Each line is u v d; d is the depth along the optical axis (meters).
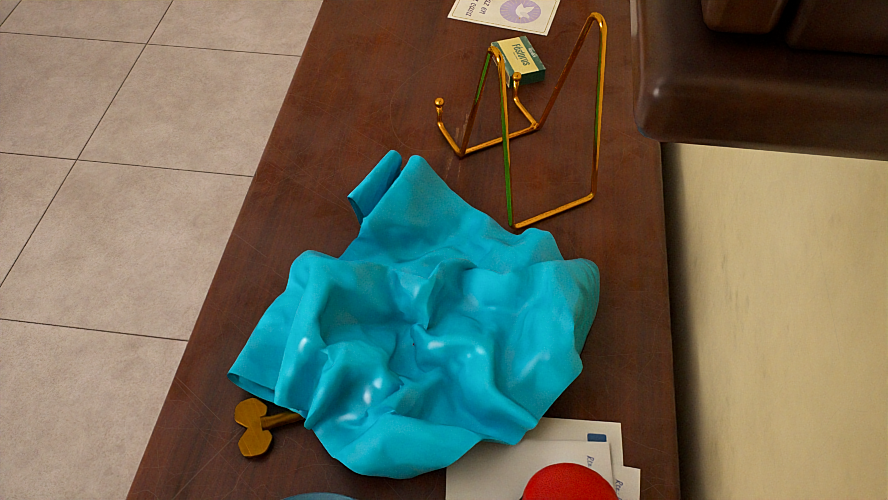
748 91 0.135
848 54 0.139
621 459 0.471
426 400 0.471
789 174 0.390
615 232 0.584
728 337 0.465
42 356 1.430
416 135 0.652
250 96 1.880
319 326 0.471
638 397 0.498
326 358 0.475
